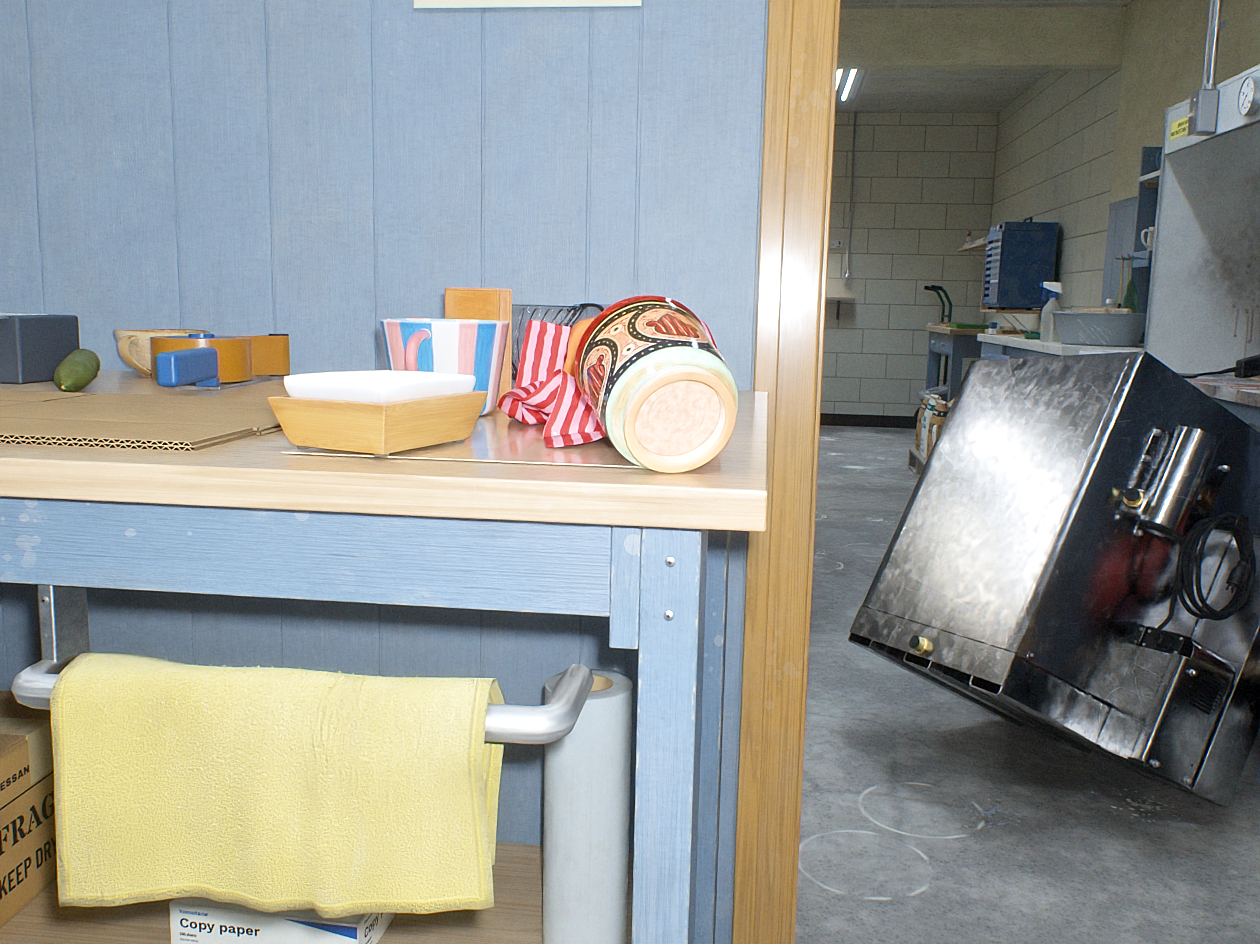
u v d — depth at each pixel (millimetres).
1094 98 5998
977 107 8377
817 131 1299
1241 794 2282
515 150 1361
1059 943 1730
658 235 1355
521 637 1455
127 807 718
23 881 1262
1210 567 2201
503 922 1260
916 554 2431
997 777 2337
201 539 733
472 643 1464
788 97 1293
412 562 717
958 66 5678
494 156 1365
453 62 1354
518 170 1364
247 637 1503
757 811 1428
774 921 1453
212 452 737
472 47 1349
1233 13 4202
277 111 1390
